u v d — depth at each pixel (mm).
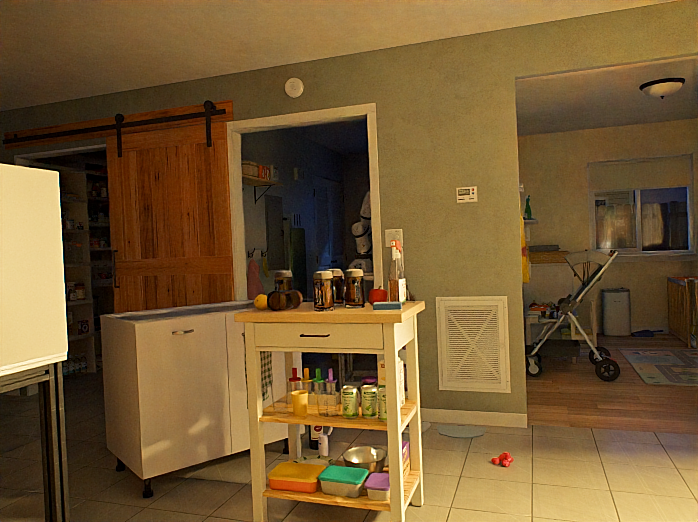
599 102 5313
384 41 3491
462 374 3538
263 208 5330
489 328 3473
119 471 2970
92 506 2569
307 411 2322
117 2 2802
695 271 6286
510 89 3366
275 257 5514
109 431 2934
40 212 1624
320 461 2553
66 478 1699
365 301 2535
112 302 6228
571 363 5081
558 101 5206
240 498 2586
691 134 6255
